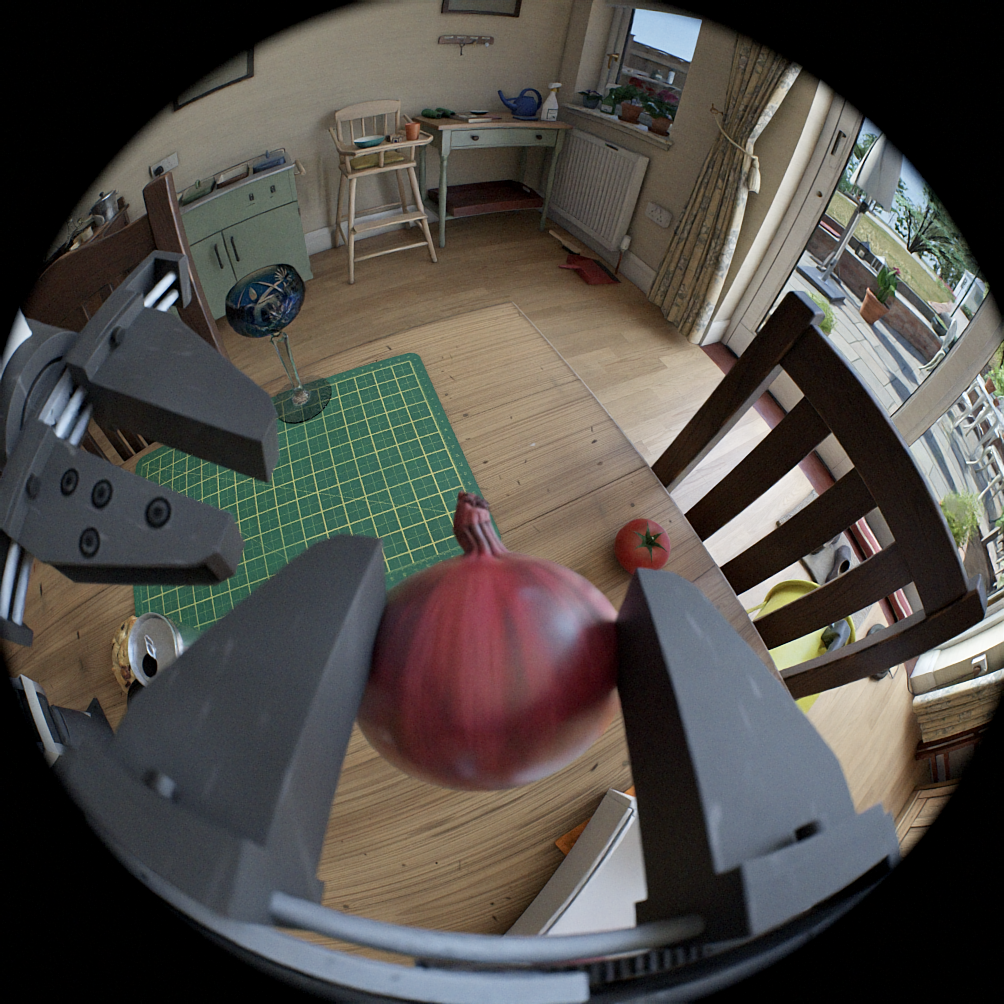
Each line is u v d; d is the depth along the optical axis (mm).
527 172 2063
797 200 1025
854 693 1084
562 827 301
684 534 450
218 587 362
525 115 1514
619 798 285
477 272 1869
